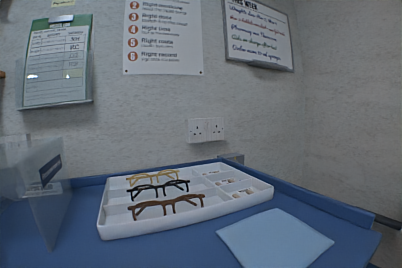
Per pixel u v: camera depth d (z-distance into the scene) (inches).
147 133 24.36
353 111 27.50
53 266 6.20
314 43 32.57
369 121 24.67
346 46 26.06
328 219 9.77
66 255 7.23
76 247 8.04
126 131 23.12
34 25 15.15
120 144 22.97
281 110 34.72
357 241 7.03
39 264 6.00
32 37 15.26
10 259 5.50
